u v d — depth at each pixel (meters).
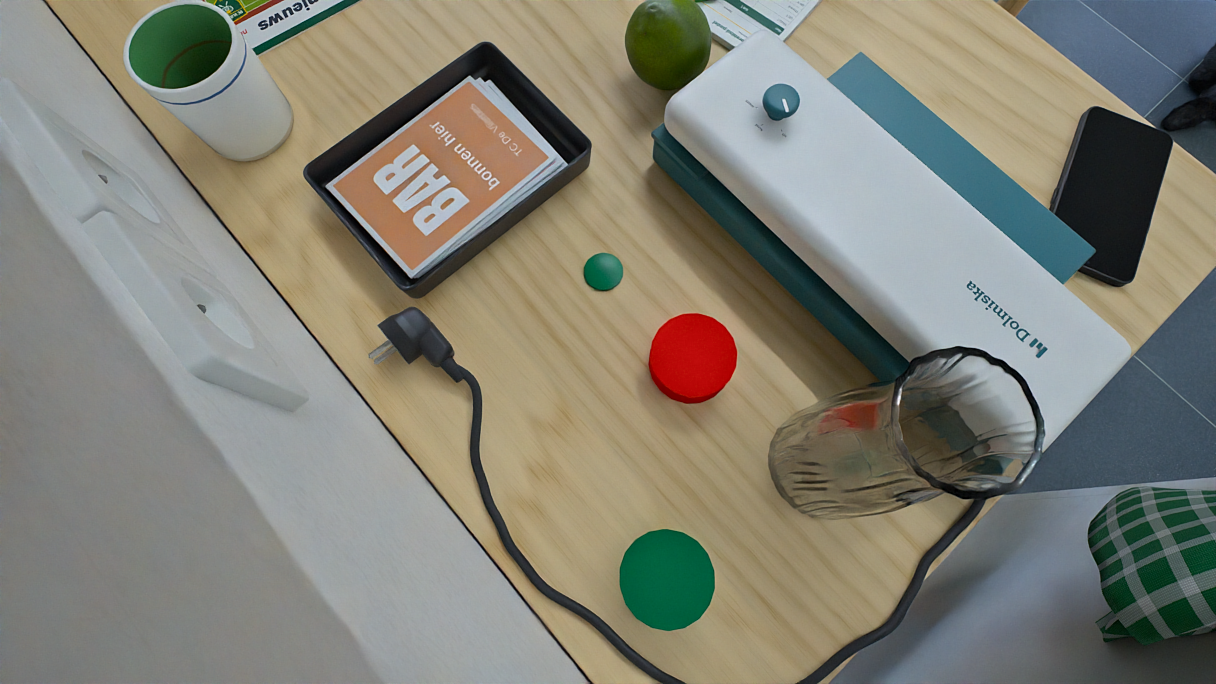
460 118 0.546
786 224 0.455
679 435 0.485
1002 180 0.504
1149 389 1.253
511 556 0.456
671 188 0.541
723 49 0.579
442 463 0.478
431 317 0.509
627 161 0.548
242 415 0.254
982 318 0.429
